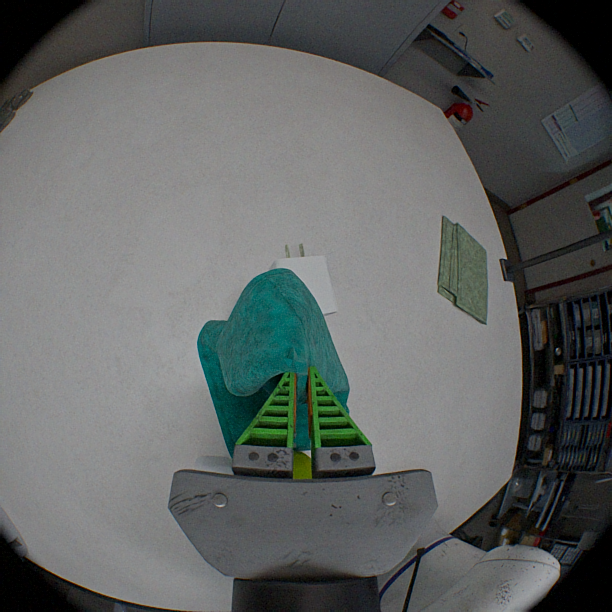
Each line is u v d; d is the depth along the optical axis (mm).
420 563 168
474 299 414
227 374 194
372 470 95
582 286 1292
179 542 197
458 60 653
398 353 349
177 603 144
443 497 340
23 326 177
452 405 373
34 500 111
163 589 150
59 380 192
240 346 193
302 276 275
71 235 223
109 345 228
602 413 691
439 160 505
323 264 286
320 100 408
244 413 260
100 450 196
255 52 393
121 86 266
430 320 382
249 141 332
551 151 1020
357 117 431
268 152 339
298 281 230
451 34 486
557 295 1614
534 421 1375
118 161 257
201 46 348
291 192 338
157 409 235
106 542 150
